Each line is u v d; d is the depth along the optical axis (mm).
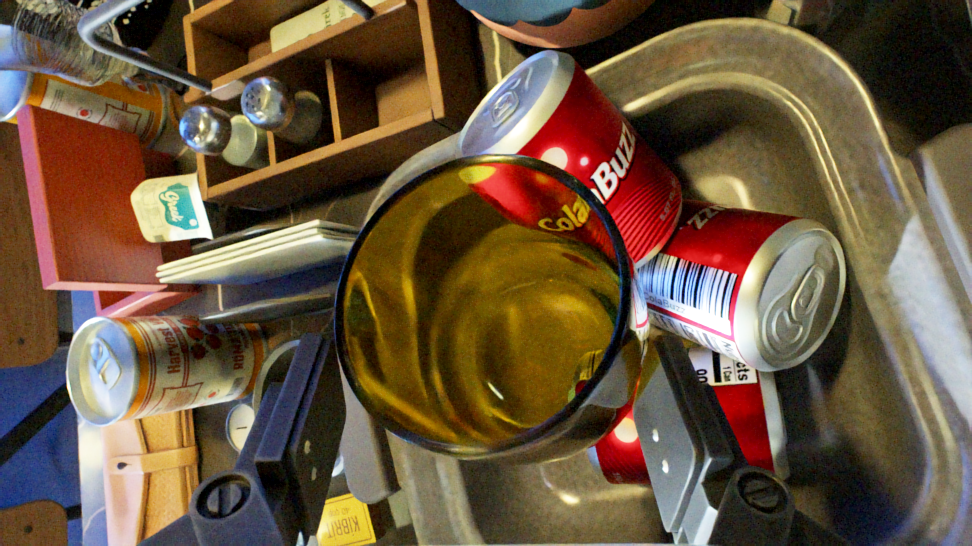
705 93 266
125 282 420
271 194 425
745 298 220
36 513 664
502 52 384
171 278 395
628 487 332
